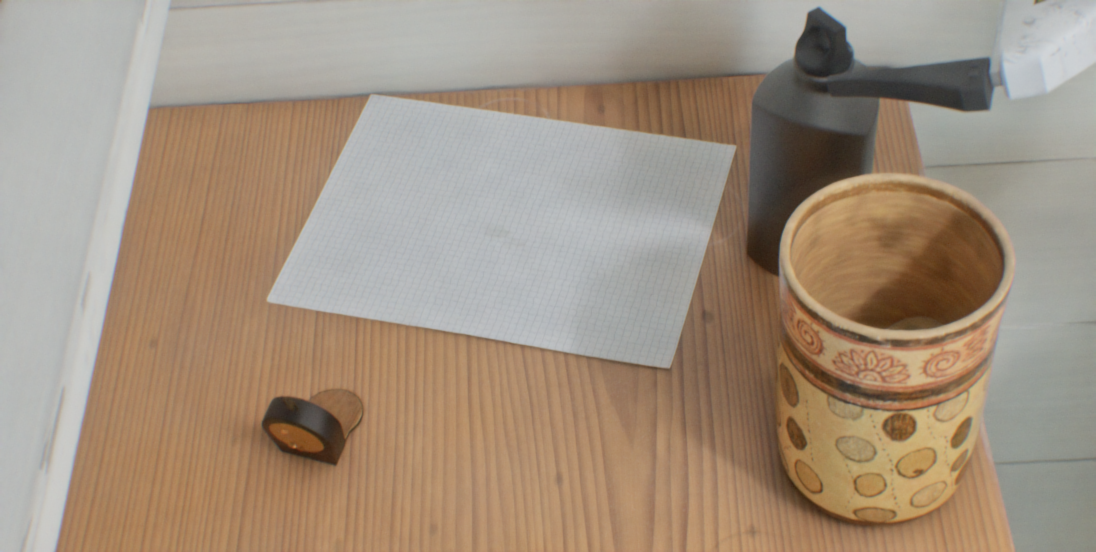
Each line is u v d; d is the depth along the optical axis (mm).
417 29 1282
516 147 1272
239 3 1260
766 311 1152
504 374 1128
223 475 1087
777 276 1172
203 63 1302
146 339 1167
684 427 1091
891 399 930
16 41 659
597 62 1307
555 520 1049
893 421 943
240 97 1327
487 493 1066
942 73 905
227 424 1114
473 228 1219
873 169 1236
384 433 1102
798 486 1035
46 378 545
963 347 907
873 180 970
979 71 896
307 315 1173
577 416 1102
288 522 1060
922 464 976
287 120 1308
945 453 978
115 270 1213
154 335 1169
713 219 1211
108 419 1123
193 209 1249
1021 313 1522
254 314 1177
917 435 953
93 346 574
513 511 1055
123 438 1111
